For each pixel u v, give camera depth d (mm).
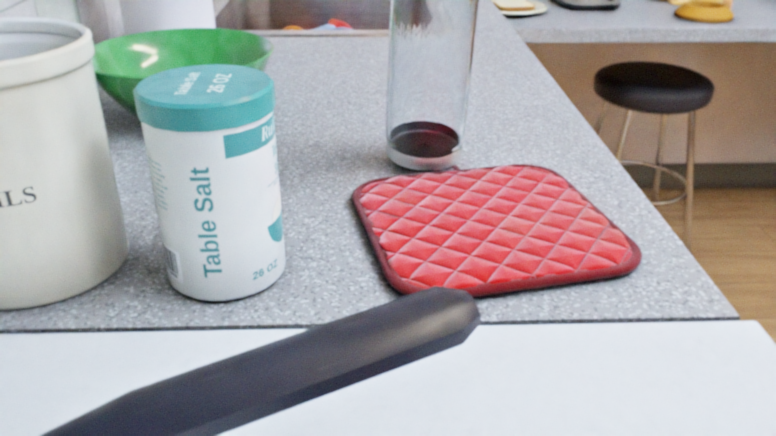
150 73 813
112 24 1052
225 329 444
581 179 636
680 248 530
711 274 2171
